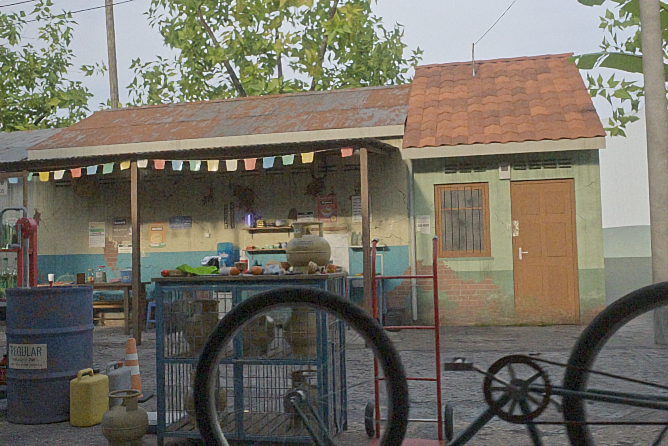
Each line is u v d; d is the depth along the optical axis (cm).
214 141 1032.2
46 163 851.1
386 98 1129.7
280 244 1014.7
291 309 373.5
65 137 1156.7
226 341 193.6
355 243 989.0
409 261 970.1
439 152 916.6
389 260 976.3
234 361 353.7
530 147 889.9
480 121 956.7
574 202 928.5
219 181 1041.5
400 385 181.0
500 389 173.0
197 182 1049.7
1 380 468.2
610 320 169.8
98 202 1087.1
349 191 994.6
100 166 919.1
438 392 361.5
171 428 371.0
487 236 952.9
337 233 995.8
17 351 423.6
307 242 367.2
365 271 752.2
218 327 193.5
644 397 172.9
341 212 995.9
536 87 1035.0
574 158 925.5
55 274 1098.6
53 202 1106.0
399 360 182.3
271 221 1019.6
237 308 192.6
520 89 1033.7
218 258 404.6
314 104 1154.2
